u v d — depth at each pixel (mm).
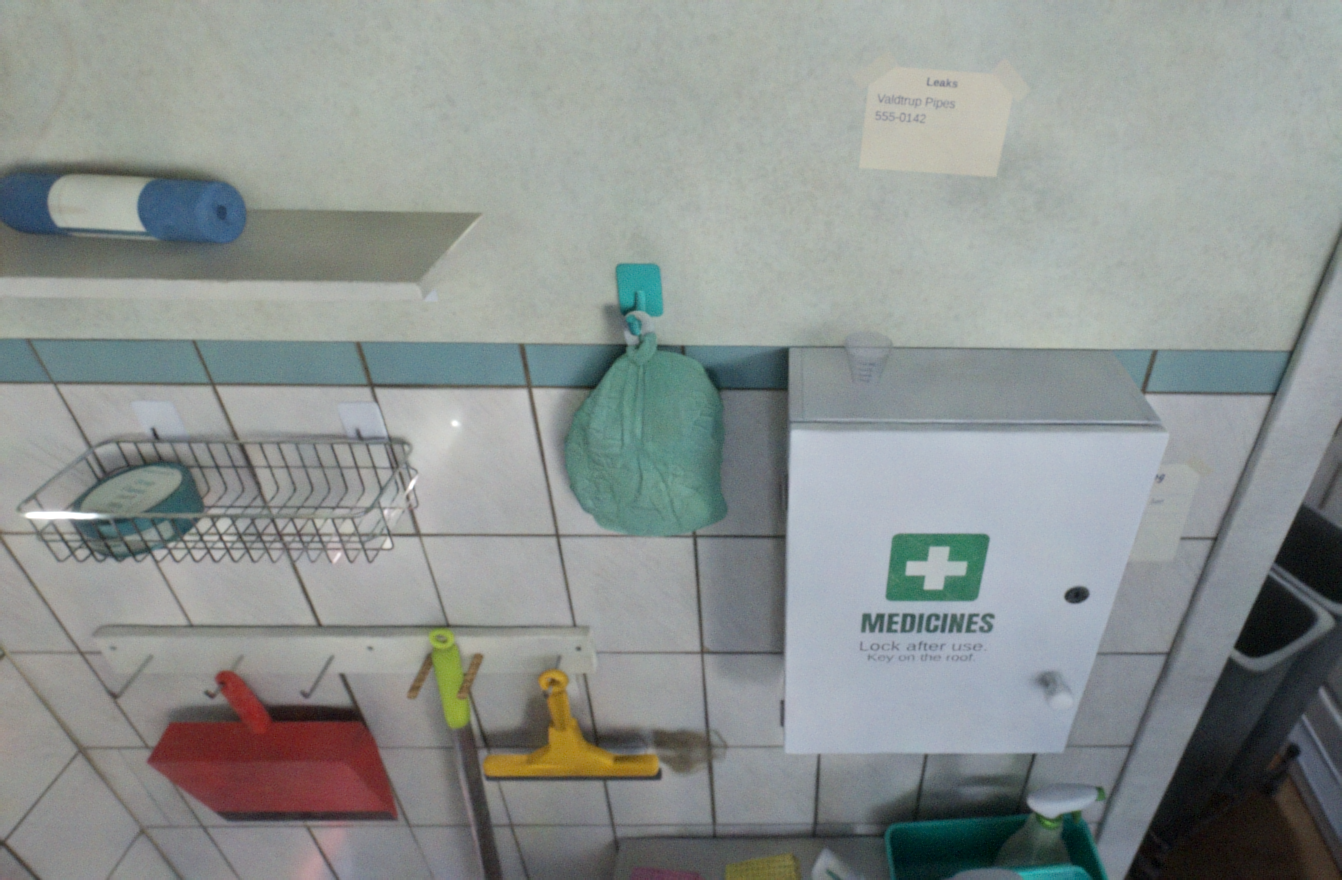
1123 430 631
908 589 716
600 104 618
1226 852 1944
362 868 1222
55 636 931
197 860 1202
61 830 1021
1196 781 1684
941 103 620
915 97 617
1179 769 1664
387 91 611
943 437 626
